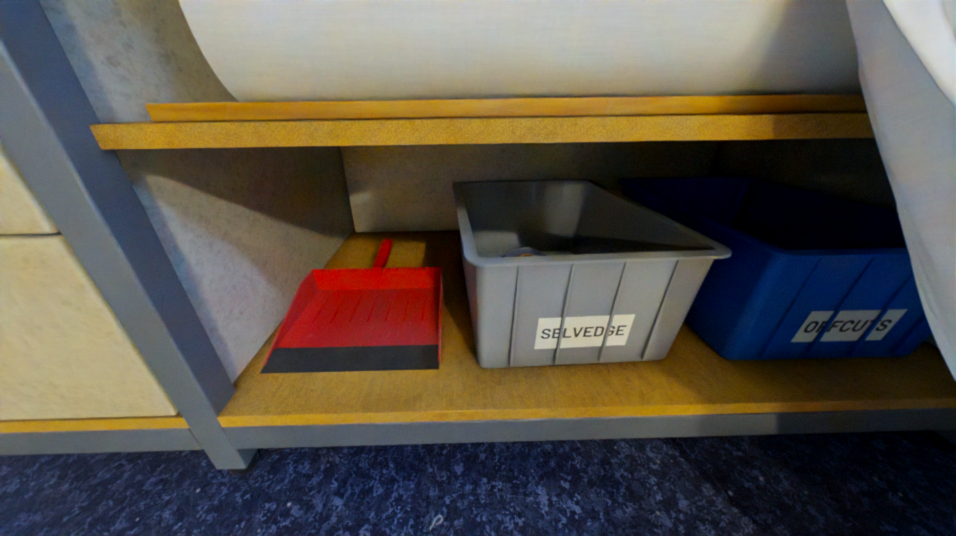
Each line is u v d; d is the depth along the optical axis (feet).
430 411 1.218
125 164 0.925
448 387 1.319
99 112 0.860
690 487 1.349
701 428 1.295
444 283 2.083
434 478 1.394
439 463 1.452
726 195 2.272
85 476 1.421
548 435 1.297
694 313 1.591
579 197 2.269
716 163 2.717
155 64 1.026
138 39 0.971
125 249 0.882
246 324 1.445
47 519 1.273
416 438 1.288
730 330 1.382
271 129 0.813
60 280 0.904
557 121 0.817
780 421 1.284
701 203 2.295
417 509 1.289
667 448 1.502
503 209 2.281
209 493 1.352
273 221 1.678
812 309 1.277
